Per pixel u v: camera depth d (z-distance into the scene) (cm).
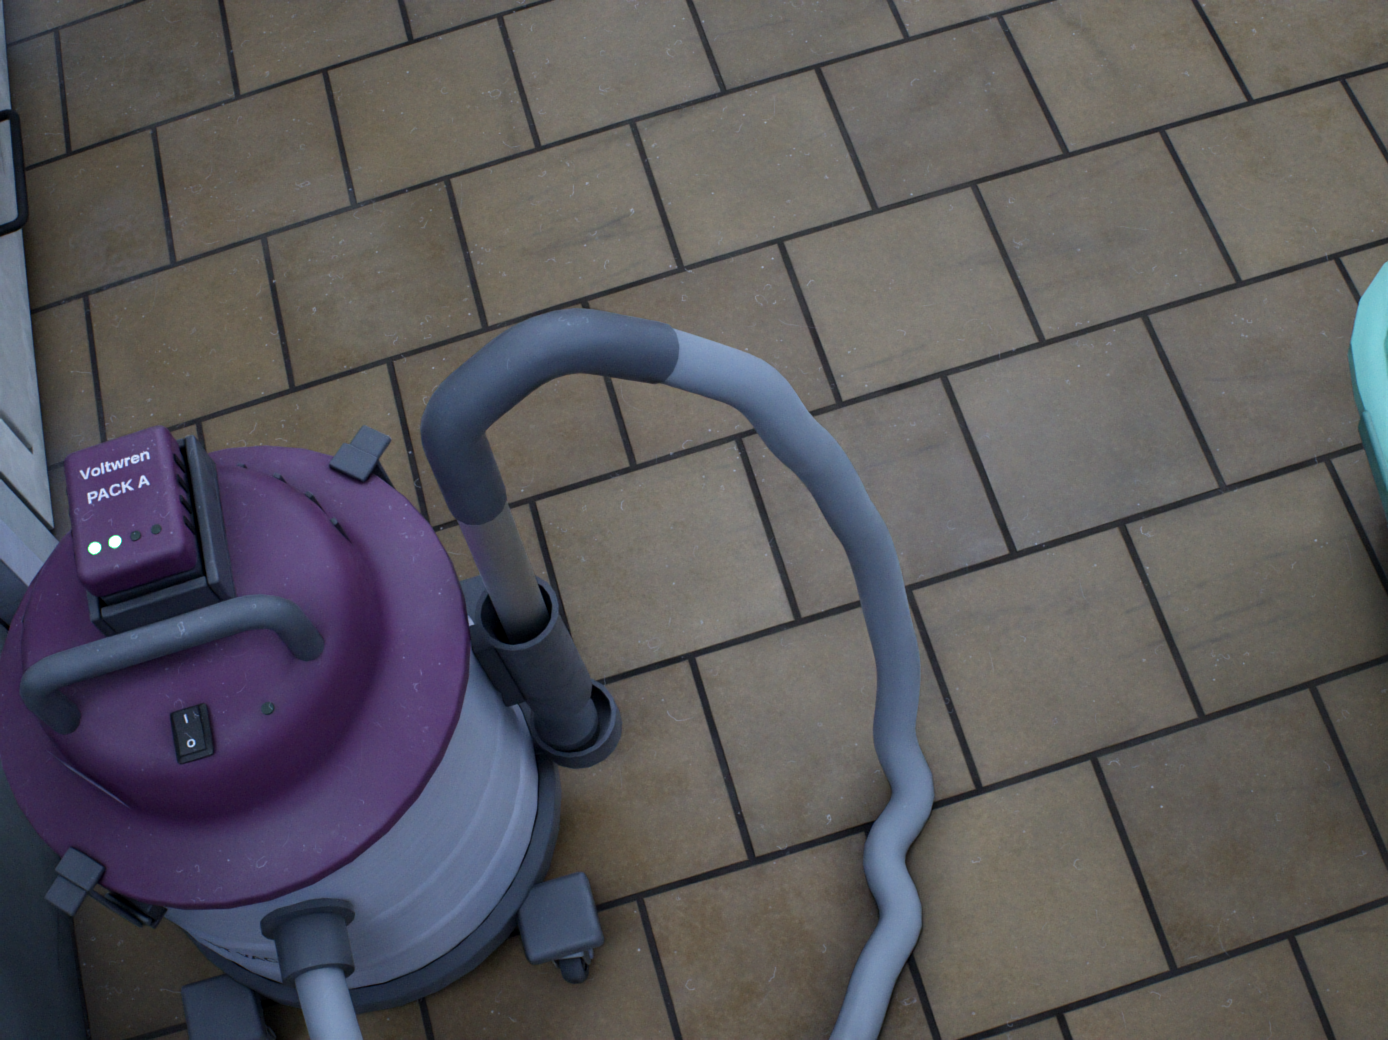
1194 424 180.3
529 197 202.4
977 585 175.9
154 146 213.0
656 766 172.1
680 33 209.9
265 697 124.4
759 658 175.5
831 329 190.2
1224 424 179.8
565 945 156.0
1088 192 193.5
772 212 197.4
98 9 224.4
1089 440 181.0
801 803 168.8
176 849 129.2
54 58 221.7
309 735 126.6
